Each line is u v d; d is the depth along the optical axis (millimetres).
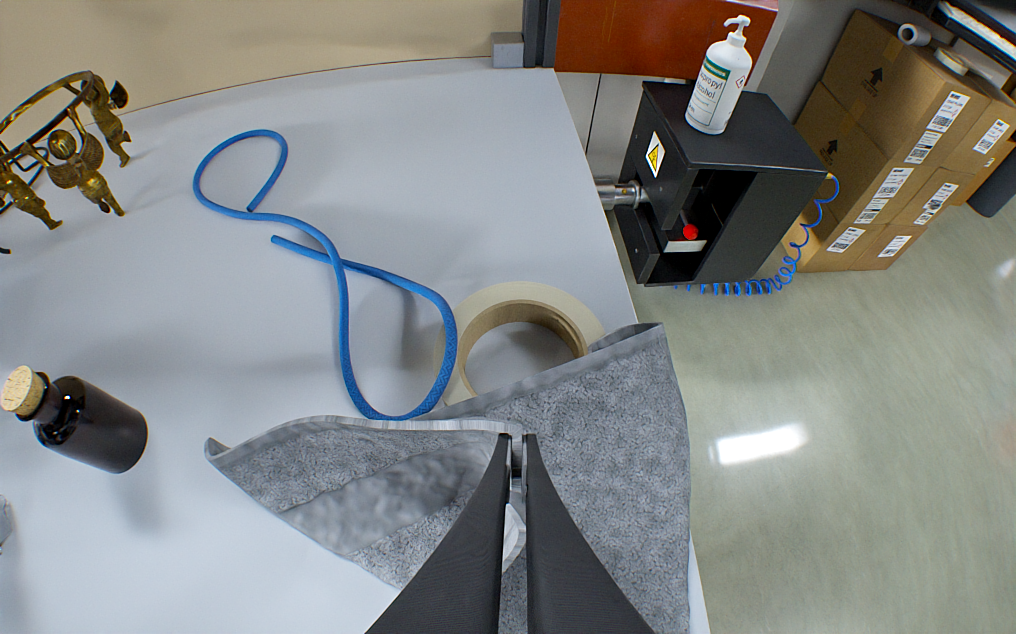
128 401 251
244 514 221
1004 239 1711
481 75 491
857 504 979
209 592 193
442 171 388
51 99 404
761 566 905
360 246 336
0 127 256
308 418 200
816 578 876
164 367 269
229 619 186
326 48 475
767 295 1366
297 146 408
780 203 796
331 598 201
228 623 185
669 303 1329
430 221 353
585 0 681
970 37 625
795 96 1277
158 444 238
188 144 416
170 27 392
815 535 940
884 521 945
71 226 345
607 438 236
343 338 283
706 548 936
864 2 945
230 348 281
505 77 490
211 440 227
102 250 327
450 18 469
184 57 432
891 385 1187
